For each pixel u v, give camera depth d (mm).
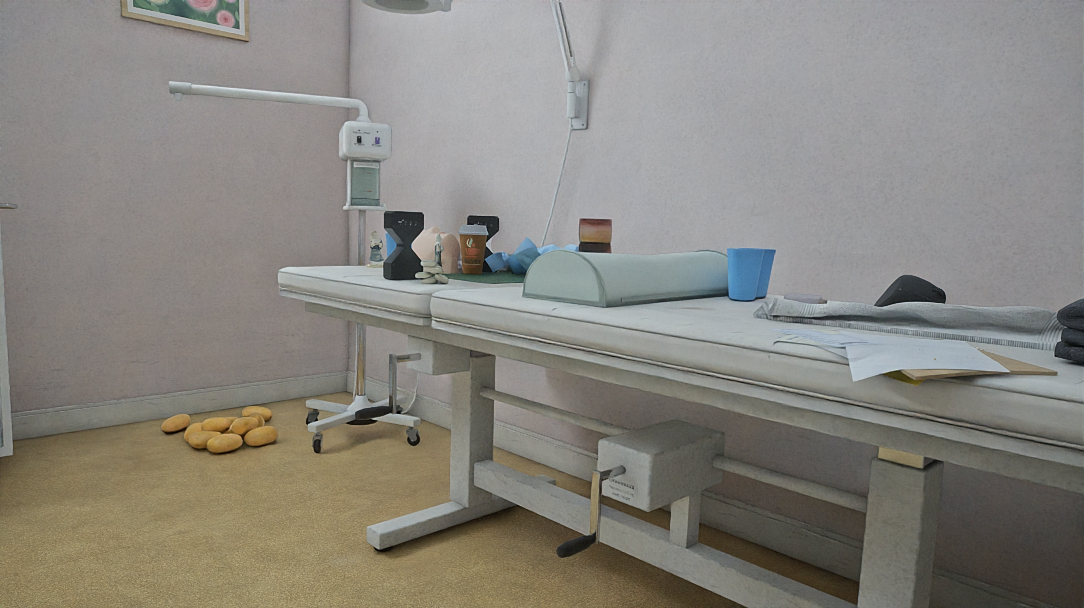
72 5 2388
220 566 1593
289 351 3051
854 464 1632
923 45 1478
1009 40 1371
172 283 2699
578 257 1222
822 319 1083
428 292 1431
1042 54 1335
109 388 2591
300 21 2926
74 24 2398
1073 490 726
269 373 3000
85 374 2534
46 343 2443
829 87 1621
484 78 2465
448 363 1533
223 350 2858
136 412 2650
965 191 1439
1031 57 1347
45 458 2236
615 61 2054
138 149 2571
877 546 1098
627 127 2037
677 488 1261
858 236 1595
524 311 1208
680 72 1900
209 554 1647
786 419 944
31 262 2388
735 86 1788
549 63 2240
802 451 1719
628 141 2037
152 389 2692
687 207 1910
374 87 2960
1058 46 1317
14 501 1902
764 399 908
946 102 1454
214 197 2770
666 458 1227
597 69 2103
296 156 2977
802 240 1688
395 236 1587
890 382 789
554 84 2230
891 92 1528
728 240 1828
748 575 1281
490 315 1269
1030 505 1391
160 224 2648
